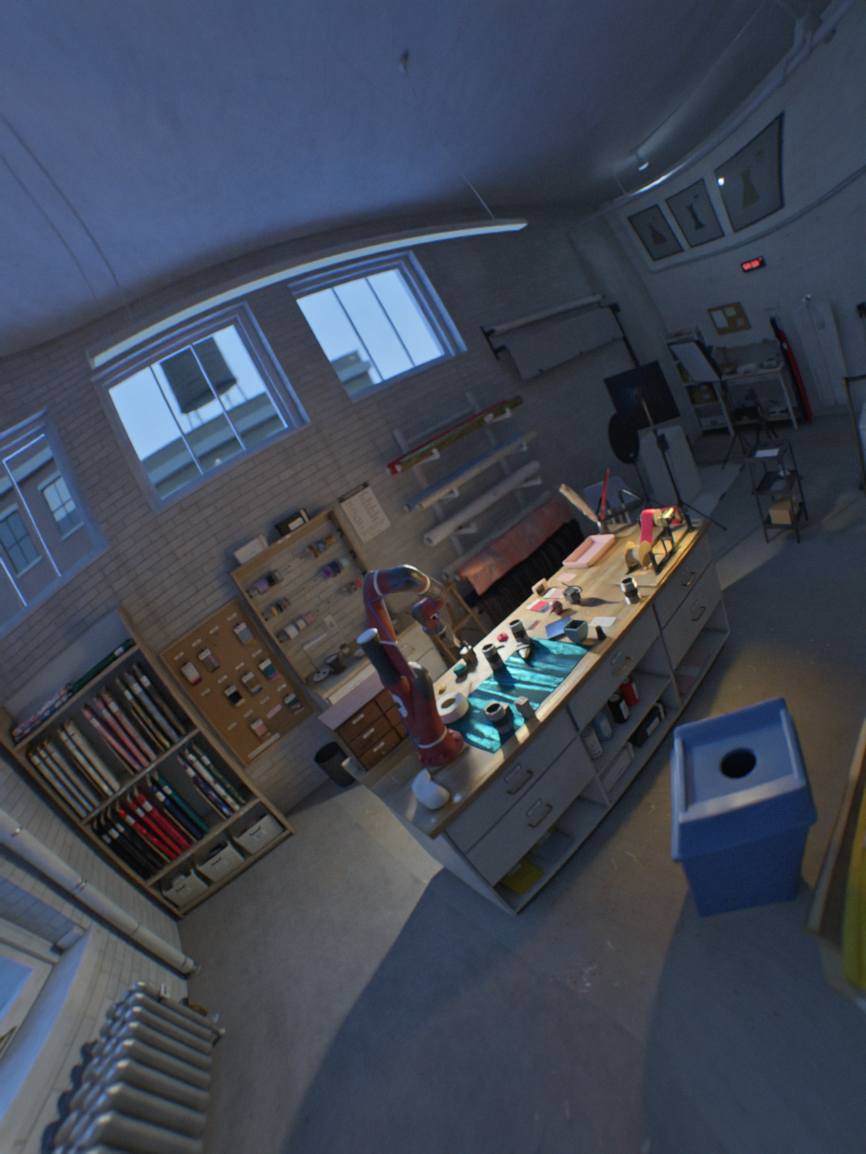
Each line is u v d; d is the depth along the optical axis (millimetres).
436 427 4329
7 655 2451
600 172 4252
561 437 5261
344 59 1724
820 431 5006
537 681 2186
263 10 1483
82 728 2779
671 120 3588
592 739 2269
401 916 2342
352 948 2217
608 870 2070
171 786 3031
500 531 4573
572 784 2096
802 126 3867
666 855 1968
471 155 3037
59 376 2549
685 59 2950
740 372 5709
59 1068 1475
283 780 3688
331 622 3896
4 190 1593
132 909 2387
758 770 1287
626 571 2619
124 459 2947
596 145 3493
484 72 2133
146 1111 1396
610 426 4850
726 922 1458
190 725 3119
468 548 4610
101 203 1780
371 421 4024
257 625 3544
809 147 3891
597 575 2783
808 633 2624
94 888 2024
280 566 3659
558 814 2058
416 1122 1309
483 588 4221
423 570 4353
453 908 2269
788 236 4309
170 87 1528
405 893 2495
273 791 3640
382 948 2160
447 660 4522
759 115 3992
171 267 2697
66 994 1581
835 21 2909
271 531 3609
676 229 5267
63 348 2534
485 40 1975
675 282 5966
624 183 4866
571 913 1939
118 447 2910
